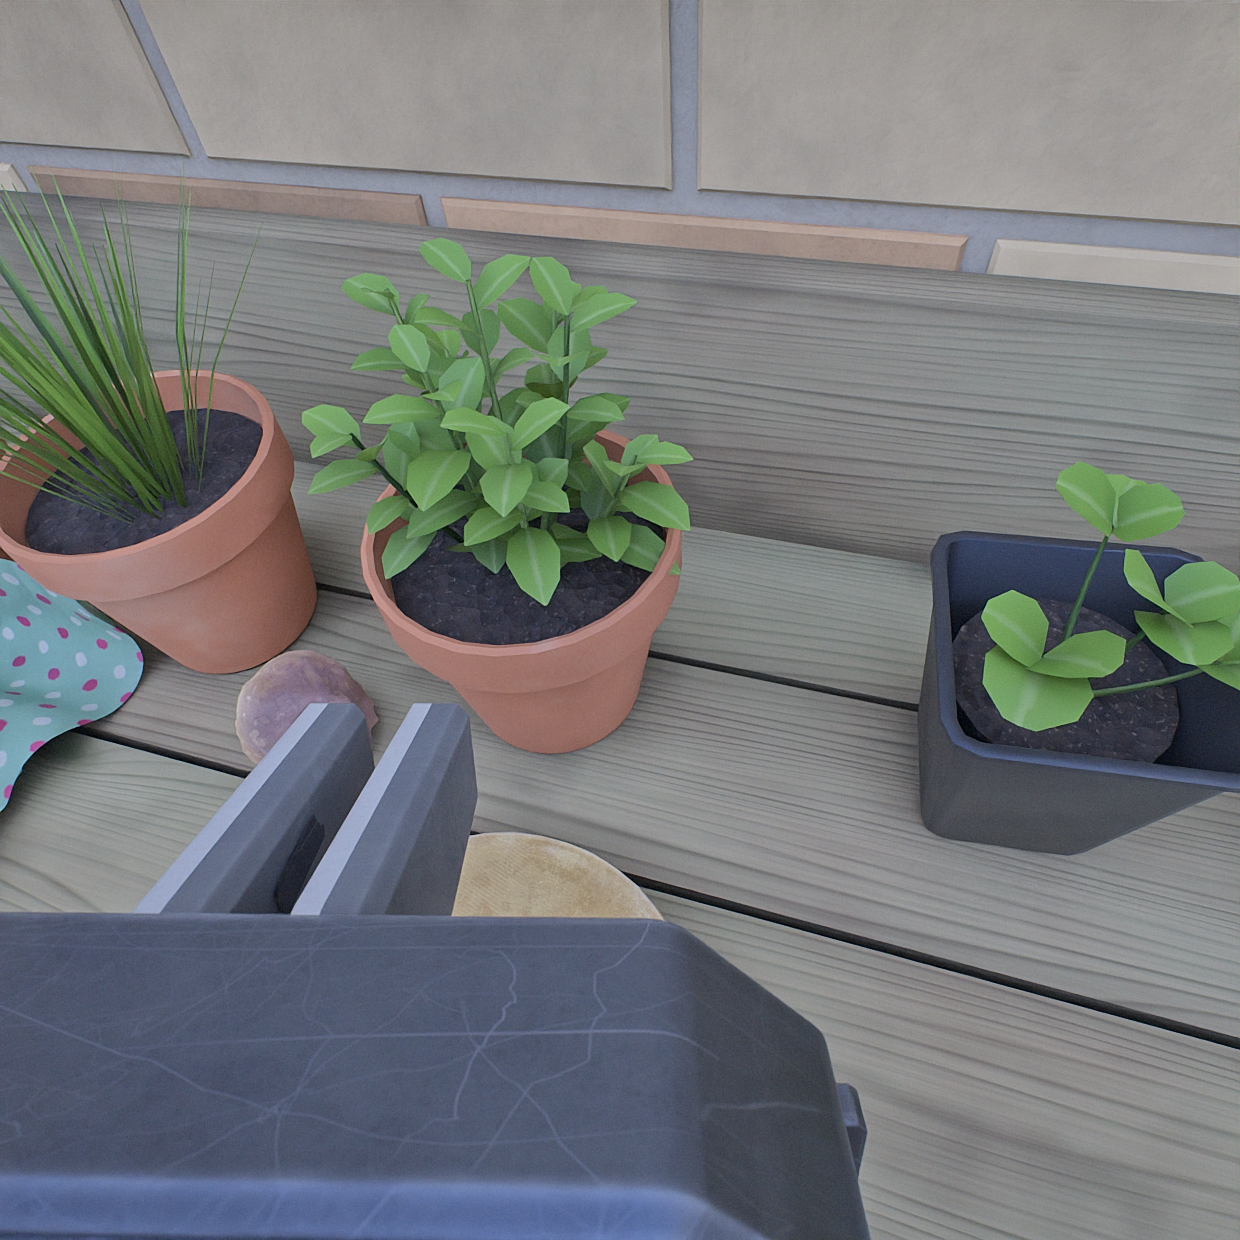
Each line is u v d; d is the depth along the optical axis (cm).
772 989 29.0
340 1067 5.8
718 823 32.9
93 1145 5.4
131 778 36.1
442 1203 5.1
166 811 35.0
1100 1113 26.1
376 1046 6.0
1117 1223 24.4
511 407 27.3
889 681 36.3
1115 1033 27.4
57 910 32.7
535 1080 5.7
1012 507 35.9
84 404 27.9
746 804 33.3
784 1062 6.8
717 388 35.5
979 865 31.1
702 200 32.0
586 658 26.8
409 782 11.0
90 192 40.0
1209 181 26.5
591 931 6.9
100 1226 5.1
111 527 33.2
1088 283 29.5
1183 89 24.8
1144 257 28.8
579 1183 5.1
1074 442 32.5
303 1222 5.1
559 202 33.8
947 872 31.1
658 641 38.5
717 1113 5.8
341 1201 5.1
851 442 35.7
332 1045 6.0
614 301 23.2
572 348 24.8
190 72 33.5
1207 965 28.5
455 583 30.1
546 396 27.7
